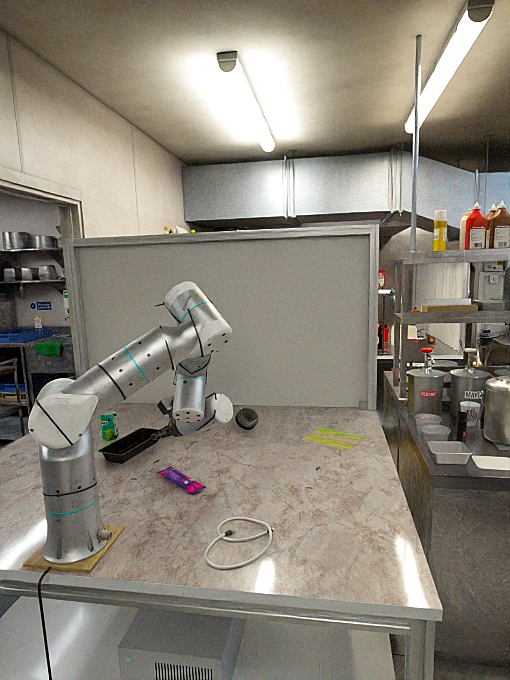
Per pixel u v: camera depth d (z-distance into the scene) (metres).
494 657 1.720
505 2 1.782
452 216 3.829
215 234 2.081
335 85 2.540
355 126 3.289
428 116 3.119
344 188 3.932
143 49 2.065
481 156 4.331
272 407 2.194
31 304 5.410
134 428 1.956
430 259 2.137
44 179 2.143
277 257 2.092
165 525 1.196
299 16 1.835
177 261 2.174
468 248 2.156
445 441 1.689
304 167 3.958
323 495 1.328
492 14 1.865
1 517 1.262
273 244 2.084
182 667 1.339
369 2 1.753
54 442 0.936
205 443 1.760
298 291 2.103
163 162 3.684
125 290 2.244
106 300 2.271
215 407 1.381
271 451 1.662
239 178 4.067
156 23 1.854
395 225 5.816
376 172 3.868
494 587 1.578
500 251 2.081
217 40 2.006
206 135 3.395
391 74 2.417
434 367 2.235
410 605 0.887
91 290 2.274
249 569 1.009
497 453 1.683
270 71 2.335
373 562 1.020
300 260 2.077
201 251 2.146
